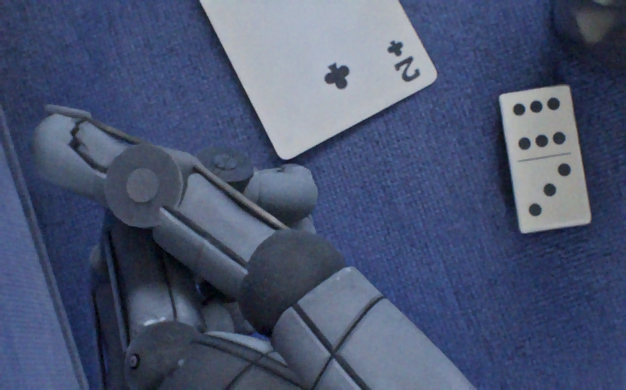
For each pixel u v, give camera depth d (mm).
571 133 446
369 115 467
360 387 284
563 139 447
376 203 466
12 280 428
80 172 317
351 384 284
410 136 465
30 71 497
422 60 466
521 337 453
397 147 466
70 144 319
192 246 307
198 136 482
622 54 432
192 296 317
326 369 287
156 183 309
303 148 470
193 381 291
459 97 463
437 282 460
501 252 457
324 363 287
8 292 421
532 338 453
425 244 462
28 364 415
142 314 310
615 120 453
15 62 499
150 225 310
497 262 457
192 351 296
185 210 309
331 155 471
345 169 469
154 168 310
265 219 312
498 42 463
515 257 456
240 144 478
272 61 476
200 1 489
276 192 364
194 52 486
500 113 460
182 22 489
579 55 448
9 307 418
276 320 299
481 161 460
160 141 484
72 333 481
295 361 292
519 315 454
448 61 465
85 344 479
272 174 366
